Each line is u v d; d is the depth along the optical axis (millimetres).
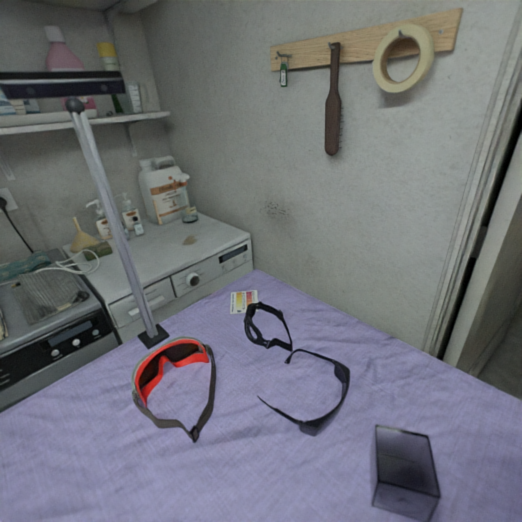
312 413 559
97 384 643
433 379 605
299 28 762
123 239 613
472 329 900
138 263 1079
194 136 1296
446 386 590
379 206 797
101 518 439
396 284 853
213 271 1168
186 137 1345
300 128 881
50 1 1014
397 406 560
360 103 725
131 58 1264
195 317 818
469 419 531
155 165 1319
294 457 493
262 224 1193
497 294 1064
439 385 593
